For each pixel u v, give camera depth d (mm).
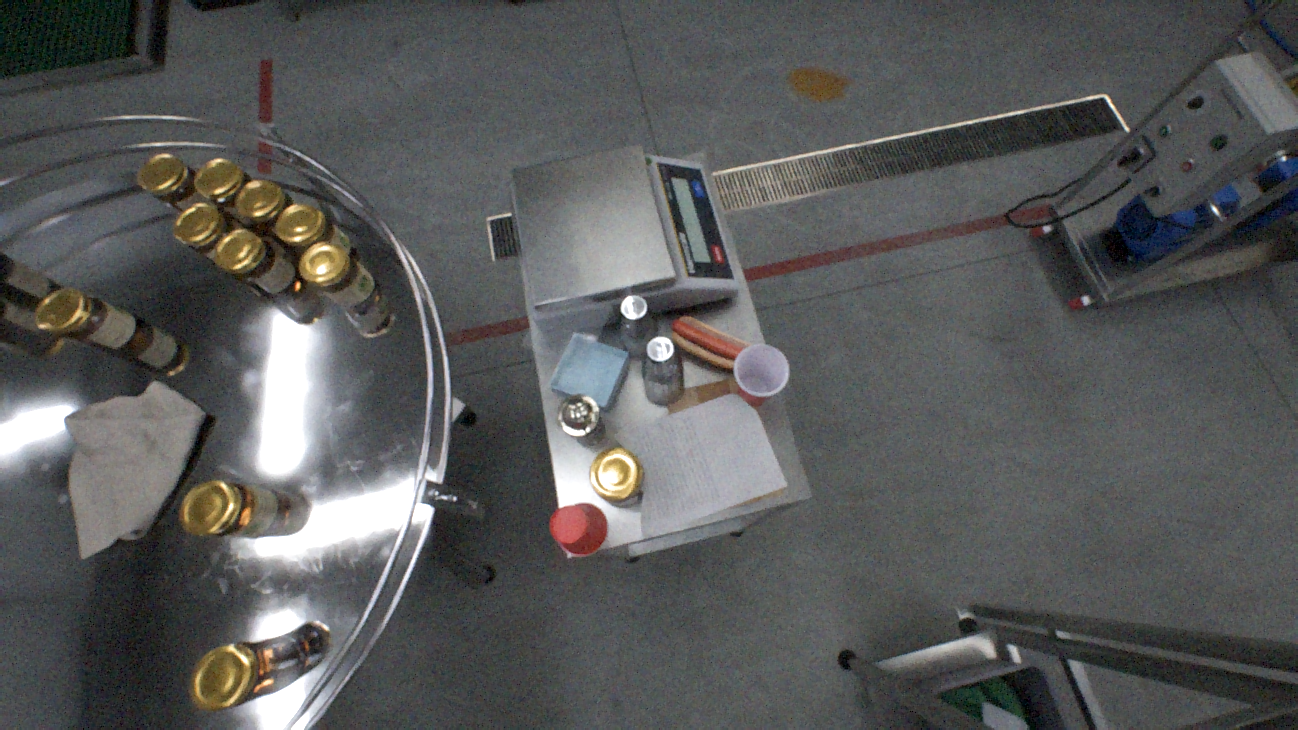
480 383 1668
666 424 746
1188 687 805
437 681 1402
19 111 2024
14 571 689
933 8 2185
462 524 1531
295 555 695
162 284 824
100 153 862
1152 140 1260
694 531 1282
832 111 2013
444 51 2116
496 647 1428
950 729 850
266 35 2147
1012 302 1754
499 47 2122
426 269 1799
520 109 2020
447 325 1732
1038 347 1702
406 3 2202
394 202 1887
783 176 1922
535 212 739
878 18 2167
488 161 1943
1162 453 1591
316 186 928
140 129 1995
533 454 1596
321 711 606
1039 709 1173
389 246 844
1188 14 2170
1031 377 1670
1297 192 1510
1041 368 1679
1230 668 1407
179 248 844
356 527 706
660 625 1444
